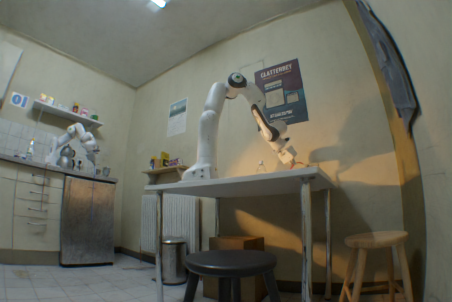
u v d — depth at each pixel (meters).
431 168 0.535
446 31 0.262
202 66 2.318
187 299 0.605
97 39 2.031
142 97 2.920
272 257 0.604
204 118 1.107
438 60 0.343
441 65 0.336
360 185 1.220
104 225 1.841
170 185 1.095
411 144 0.748
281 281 1.345
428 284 0.496
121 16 1.783
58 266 1.401
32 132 1.749
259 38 1.952
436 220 0.495
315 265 1.252
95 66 2.498
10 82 1.455
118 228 2.525
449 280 0.339
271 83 1.761
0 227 1.025
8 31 1.414
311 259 0.700
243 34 2.087
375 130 1.229
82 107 2.331
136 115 2.894
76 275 1.308
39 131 1.823
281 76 1.721
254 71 1.892
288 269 1.343
